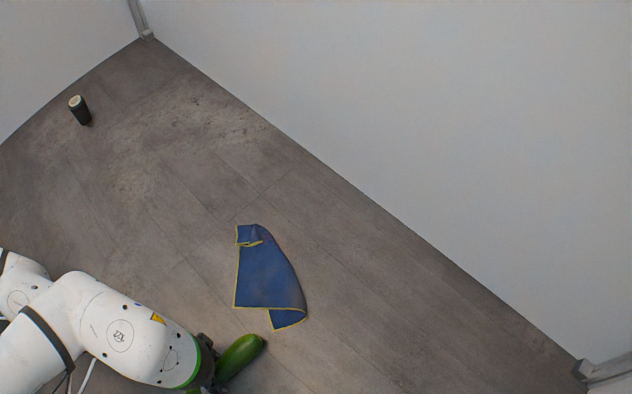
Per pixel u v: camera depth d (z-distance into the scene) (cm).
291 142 103.4
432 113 59.8
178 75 121.8
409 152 70.9
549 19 34.7
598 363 61.1
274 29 76.3
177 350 43.9
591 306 55.2
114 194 95.4
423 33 50.5
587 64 34.2
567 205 48.8
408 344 73.3
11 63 97.4
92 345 39.7
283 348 73.6
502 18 39.5
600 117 36.7
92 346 39.8
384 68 61.2
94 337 39.5
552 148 45.6
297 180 96.6
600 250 47.6
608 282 49.1
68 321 40.2
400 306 78.1
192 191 95.4
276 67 85.9
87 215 91.7
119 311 41.7
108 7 118.5
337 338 74.6
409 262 83.7
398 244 86.2
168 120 109.9
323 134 90.2
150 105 114.2
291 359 72.3
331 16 61.7
